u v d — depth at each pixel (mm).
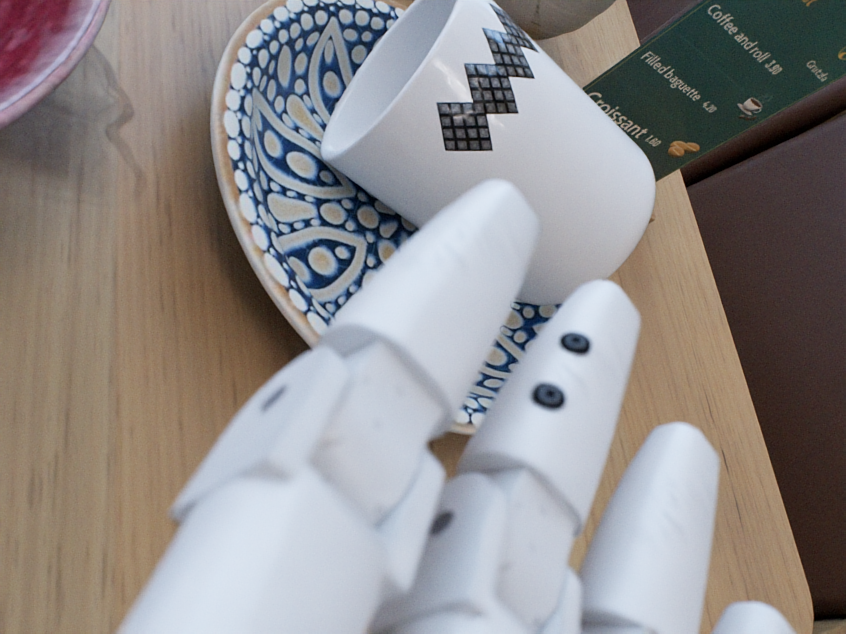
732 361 475
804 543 774
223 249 243
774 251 852
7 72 157
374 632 57
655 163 435
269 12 256
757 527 416
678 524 77
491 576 56
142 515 195
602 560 75
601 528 80
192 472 208
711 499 83
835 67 364
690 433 87
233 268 243
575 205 256
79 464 189
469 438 287
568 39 489
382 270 66
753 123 403
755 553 404
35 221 204
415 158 238
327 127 285
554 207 254
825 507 766
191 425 213
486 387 279
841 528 752
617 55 536
